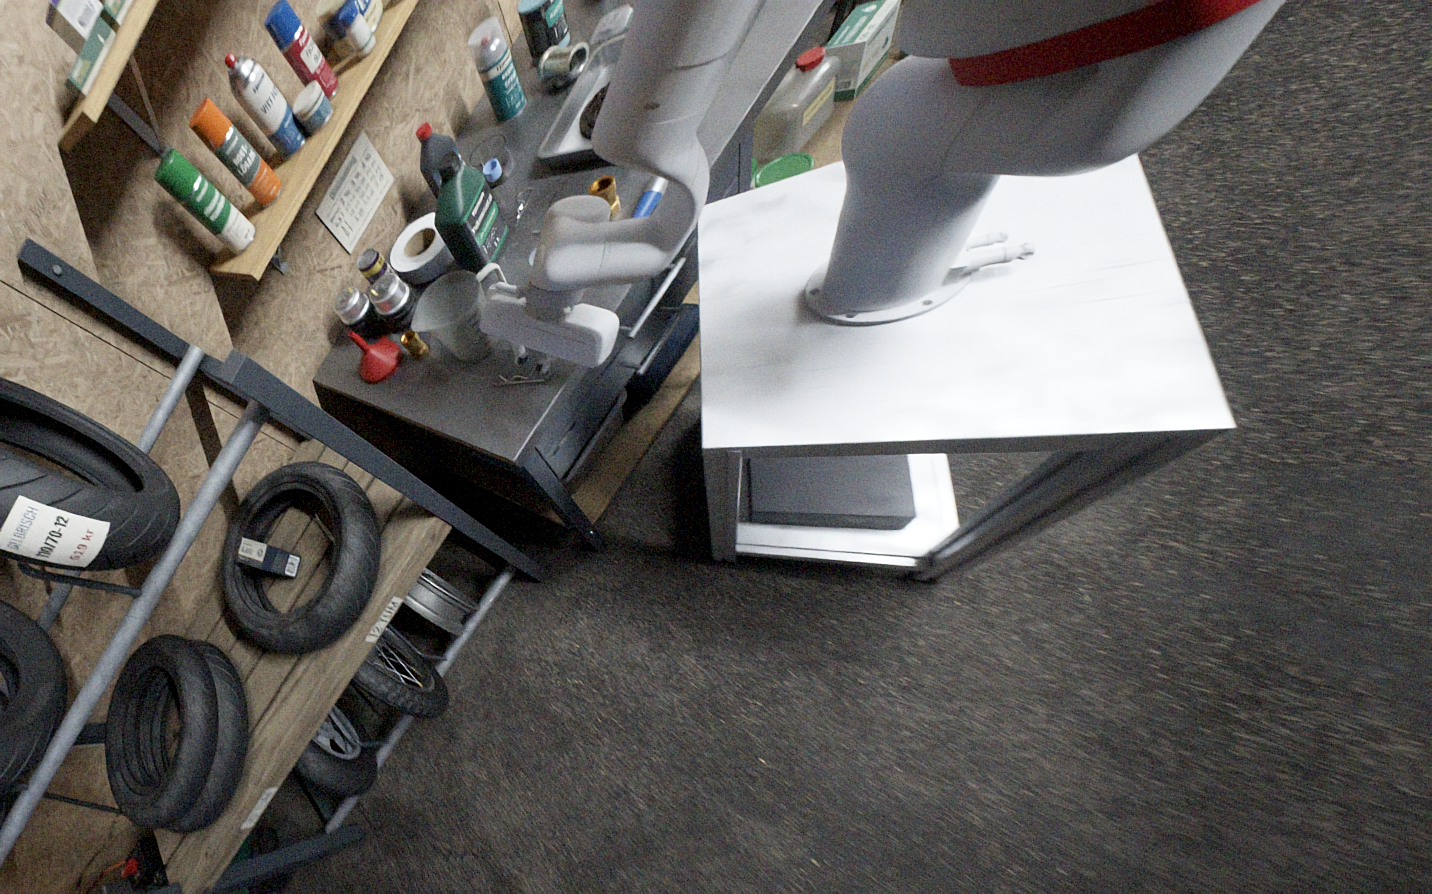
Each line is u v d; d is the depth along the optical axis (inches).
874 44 41.10
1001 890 30.07
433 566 65.88
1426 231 27.94
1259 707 26.71
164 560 25.38
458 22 40.10
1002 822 30.81
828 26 54.29
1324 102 31.56
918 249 18.65
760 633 41.44
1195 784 27.18
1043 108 13.27
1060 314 18.37
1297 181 31.27
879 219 18.22
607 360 33.25
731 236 27.40
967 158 14.88
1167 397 16.22
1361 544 26.32
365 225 43.39
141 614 25.75
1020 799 30.65
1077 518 32.67
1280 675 26.61
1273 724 26.32
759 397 23.97
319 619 34.96
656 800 42.41
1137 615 30.04
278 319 42.91
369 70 29.82
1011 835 30.45
